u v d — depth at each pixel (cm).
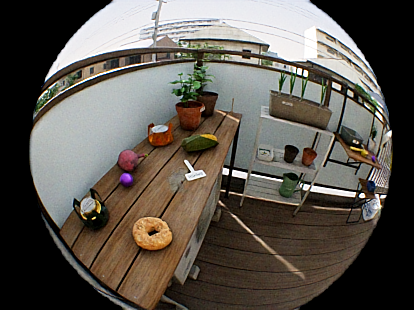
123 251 27.8
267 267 84.3
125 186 44.2
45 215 17.5
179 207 41.7
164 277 24.4
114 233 31.4
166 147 65.6
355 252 60.8
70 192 35.4
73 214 31.4
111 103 49.9
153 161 57.4
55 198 27.2
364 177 106.9
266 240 104.5
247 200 139.3
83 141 40.5
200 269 84.6
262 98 110.9
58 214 27.2
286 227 113.2
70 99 30.4
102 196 40.7
